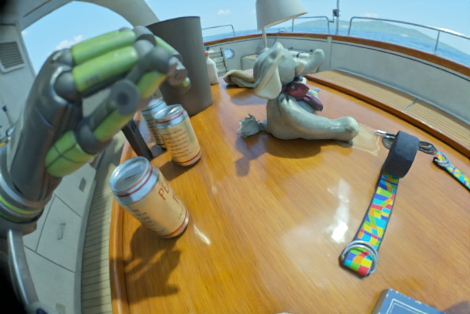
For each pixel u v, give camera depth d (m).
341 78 1.616
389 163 0.229
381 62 1.446
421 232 0.164
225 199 0.262
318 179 0.277
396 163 0.220
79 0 0.990
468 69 0.692
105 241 0.800
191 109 0.511
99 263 0.662
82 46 0.054
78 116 0.057
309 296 0.139
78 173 0.966
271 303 0.138
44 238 0.401
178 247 0.197
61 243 0.510
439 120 0.868
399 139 0.220
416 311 0.081
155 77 0.064
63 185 0.739
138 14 1.674
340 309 0.120
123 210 0.245
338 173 0.281
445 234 0.146
